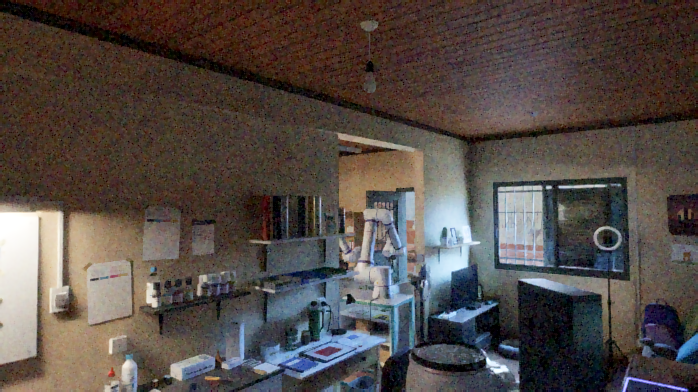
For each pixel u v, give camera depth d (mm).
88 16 1953
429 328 4692
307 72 2803
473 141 5697
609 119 4472
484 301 5414
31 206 1800
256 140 2924
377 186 6695
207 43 2289
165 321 2381
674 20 2051
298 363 2701
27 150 1902
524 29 2142
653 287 4438
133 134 2270
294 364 2685
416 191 4773
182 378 2308
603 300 4721
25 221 1878
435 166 4952
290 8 1893
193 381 2299
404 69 2765
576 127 4905
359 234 6642
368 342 3139
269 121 3020
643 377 2515
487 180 5578
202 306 2565
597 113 4167
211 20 2007
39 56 1897
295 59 2552
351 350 2952
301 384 2557
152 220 2337
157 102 2379
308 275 3180
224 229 2701
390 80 3000
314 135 3385
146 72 2274
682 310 4284
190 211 2519
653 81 3082
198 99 2514
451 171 5288
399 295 4030
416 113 4094
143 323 2285
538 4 1877
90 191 2098
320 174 3428
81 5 1846
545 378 2526
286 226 2952
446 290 5090
